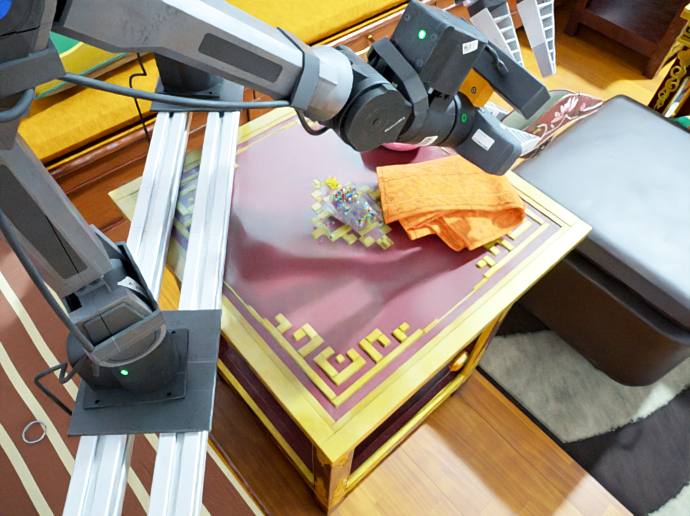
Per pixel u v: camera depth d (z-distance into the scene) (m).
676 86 1.276
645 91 1.968
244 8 1.355
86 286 0.382
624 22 2.030
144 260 0.632
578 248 1.008
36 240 0.325
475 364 1.106
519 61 0.613
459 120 0.501
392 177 0.755
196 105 0.305
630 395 1.240
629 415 1.211
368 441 1.043
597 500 1.106
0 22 0.216
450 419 1.196
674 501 1.103
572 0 2.350
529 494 1.108
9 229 0.270
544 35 0.628
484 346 1.031
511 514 1.083
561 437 1.175
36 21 0.224
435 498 1.096
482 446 1.163
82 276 0.369
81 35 0.257
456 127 0.503
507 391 1.236
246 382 1.096
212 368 0.548
